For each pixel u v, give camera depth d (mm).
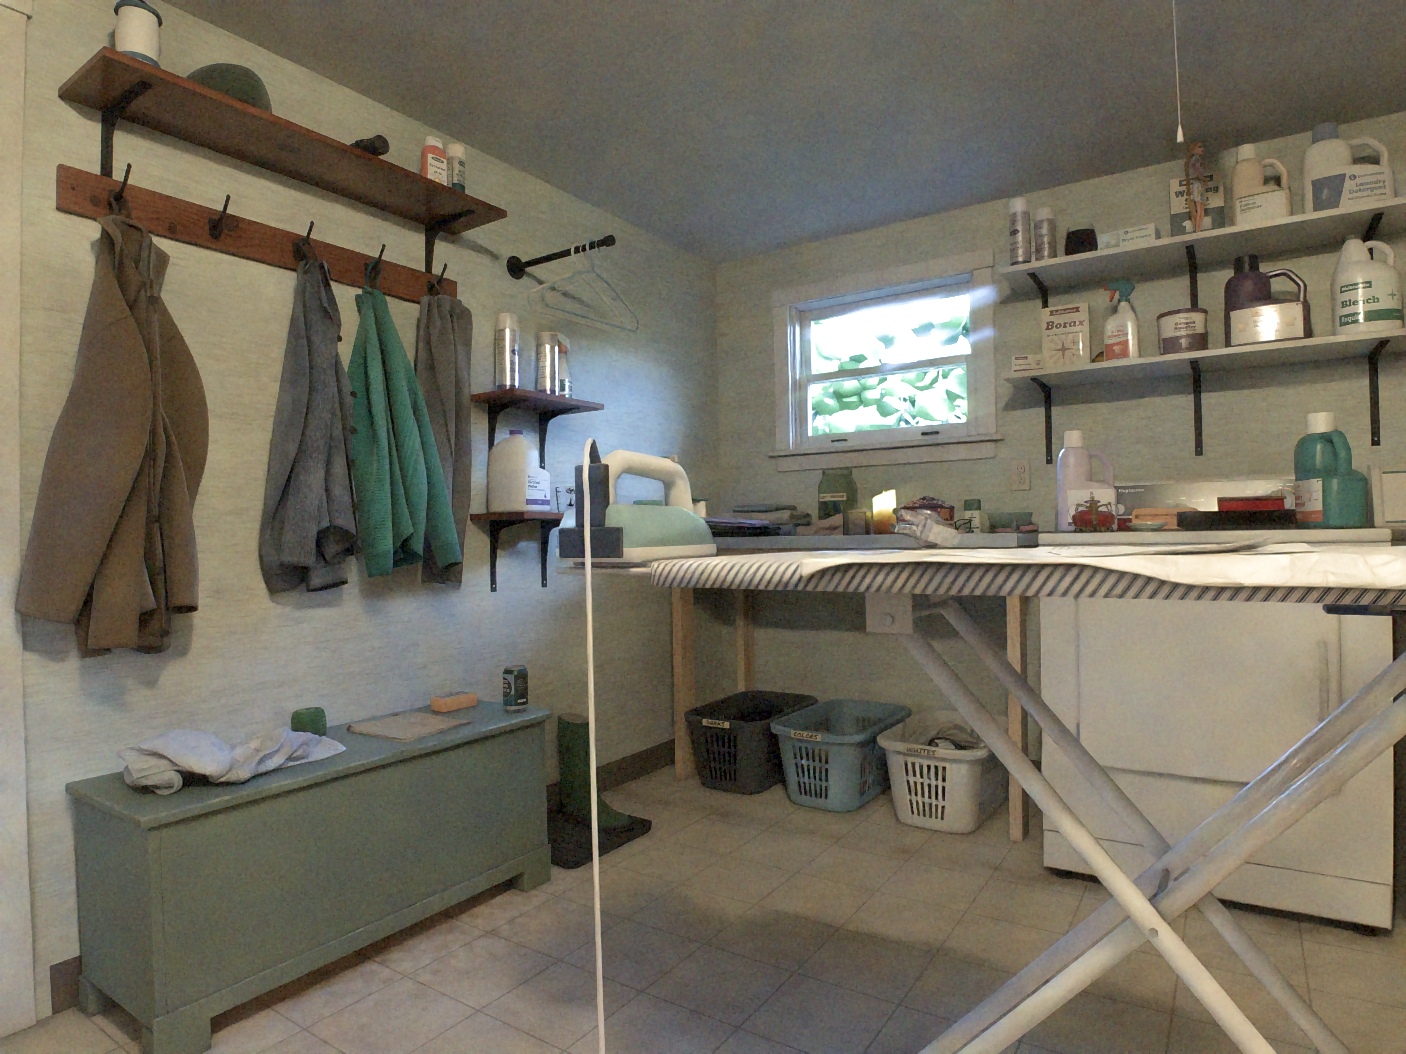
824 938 1828
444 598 2354
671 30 1903
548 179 2704
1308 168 2253
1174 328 2415
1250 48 1977
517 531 2597
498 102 2209
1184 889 713
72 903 1570
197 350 1796
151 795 1469
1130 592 634
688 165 2621
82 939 1548
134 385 1530
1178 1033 1434
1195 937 1775
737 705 3035
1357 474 1824
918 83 2148
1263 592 585
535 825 2131
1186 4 1809
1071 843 742
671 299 3327
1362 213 2136
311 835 1614
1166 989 1576
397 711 2213
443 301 2238
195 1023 1412
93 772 1609
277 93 1953
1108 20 1872
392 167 1957
